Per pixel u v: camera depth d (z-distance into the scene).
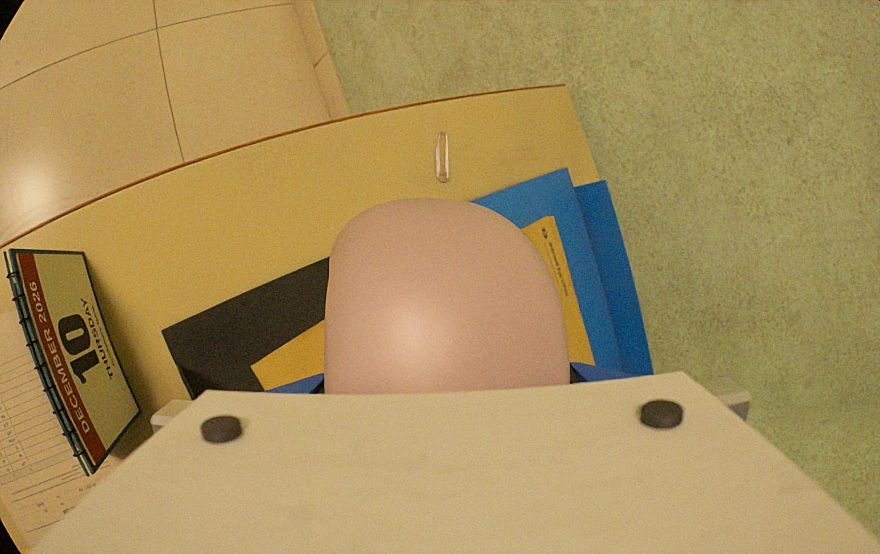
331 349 0.106
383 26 0.933
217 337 0.344
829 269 0.459
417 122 0.484
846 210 0.413
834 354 0.479
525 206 0.570
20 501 0.203
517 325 0.108
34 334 0.170
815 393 0.518
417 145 0.482
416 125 0.483
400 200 0.138
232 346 0.351
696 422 0.051
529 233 0.562
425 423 0.058
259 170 0.377
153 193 0.317
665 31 0.517
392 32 0.921
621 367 0.683
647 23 0.531
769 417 0.564
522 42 0.702
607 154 0.679
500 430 0.055
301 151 0.403
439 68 0.867
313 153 0.410
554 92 0.636
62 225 0.263
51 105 0.725
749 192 0.524
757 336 0.582
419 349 0.102
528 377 0.107
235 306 0.355
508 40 0.720
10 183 0.662
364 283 0.107
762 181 0.502
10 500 0.195
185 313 0.331
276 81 1.130
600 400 0.061
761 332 0.575
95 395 0.224
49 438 0.238
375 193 0.448
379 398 0.067
